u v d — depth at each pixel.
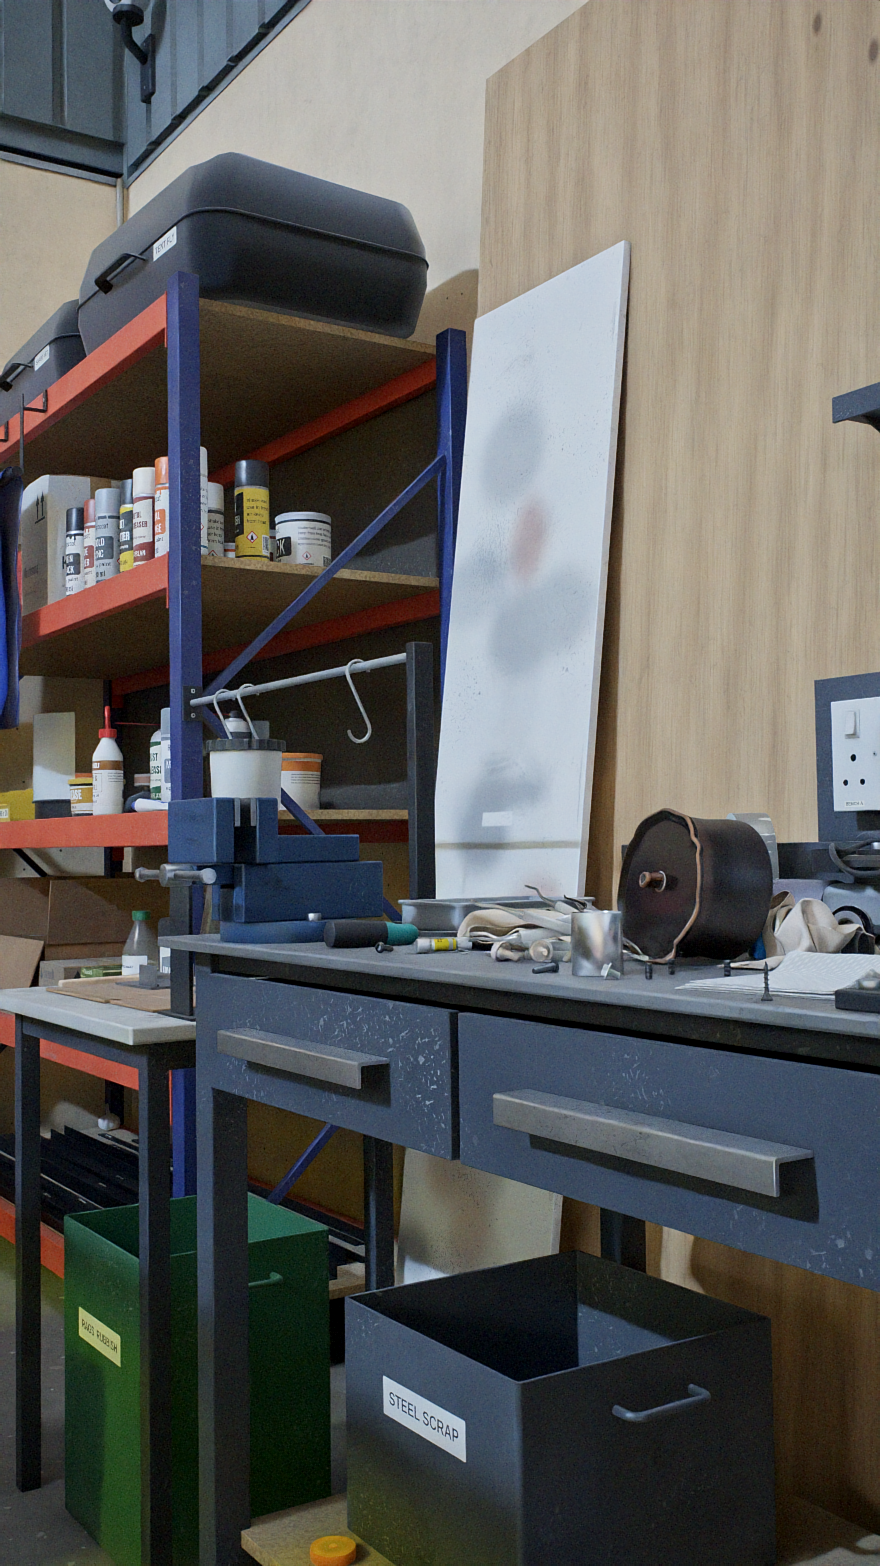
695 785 2.261
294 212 2.685
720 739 2.223
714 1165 0.956
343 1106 1.430
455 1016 1.282
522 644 2.575
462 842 2.653
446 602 2.884
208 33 4.116
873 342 2.029
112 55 4.603
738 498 2.228
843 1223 0.910
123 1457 1.975
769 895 1.225
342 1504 1.761
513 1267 1.836
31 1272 2.242
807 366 2.129
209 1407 1.696
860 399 1.460
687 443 2.333
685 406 2.343
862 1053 0.921
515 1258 2.374
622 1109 1.085
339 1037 1.438
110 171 4.611
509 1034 1.204
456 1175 2.539
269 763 1.917
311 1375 2.061
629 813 2.386
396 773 3.113
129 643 3.636
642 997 1.022
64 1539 2.069
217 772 1.916
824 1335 1.975
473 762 2.656
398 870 3.213
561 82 2.691
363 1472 1.666
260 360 2.952
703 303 2.325
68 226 4.497
